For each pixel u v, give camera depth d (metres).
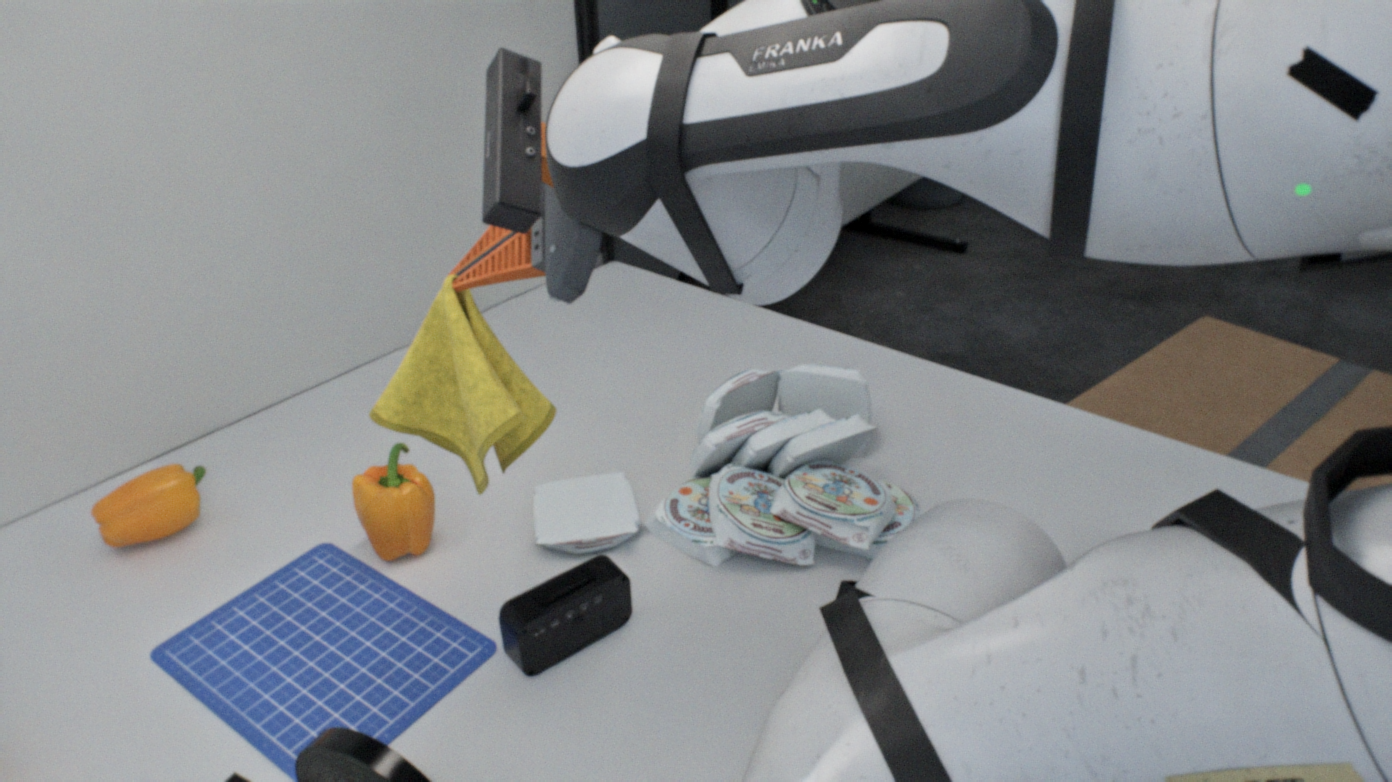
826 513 1.024
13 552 1.111
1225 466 1.205
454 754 0.849
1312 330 3.287
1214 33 0.320
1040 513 1.130
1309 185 0.308
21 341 1.108
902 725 0.372
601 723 0.875
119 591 1.047
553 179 0.471
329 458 1.267
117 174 1.132
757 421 1.125
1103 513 1.127
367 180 1.399
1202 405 1.739
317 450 1.285
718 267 0.491
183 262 1.226
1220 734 0.321
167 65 1.138
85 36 1.063
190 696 0.914
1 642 0.983
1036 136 0.343
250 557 1.093
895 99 0.357
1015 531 0.495
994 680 0.367
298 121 1.288
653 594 1.024
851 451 1.167
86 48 1.067
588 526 1.083
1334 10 0.294
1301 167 0.306
